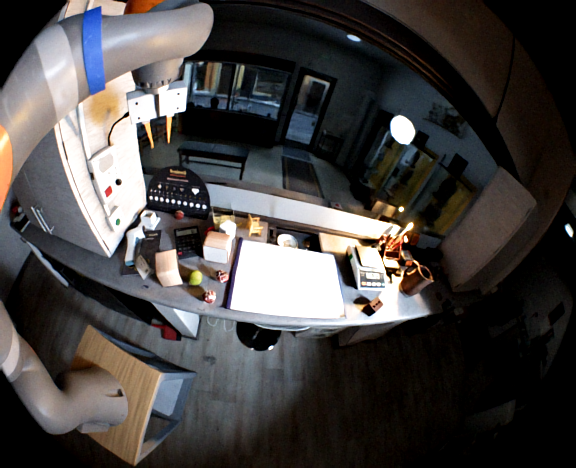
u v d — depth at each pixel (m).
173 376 0.537
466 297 0.922
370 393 1.119
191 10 0.098
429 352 1.461
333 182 3.916
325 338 1.507
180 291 0.590
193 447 0.561
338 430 0.844
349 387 1.167
